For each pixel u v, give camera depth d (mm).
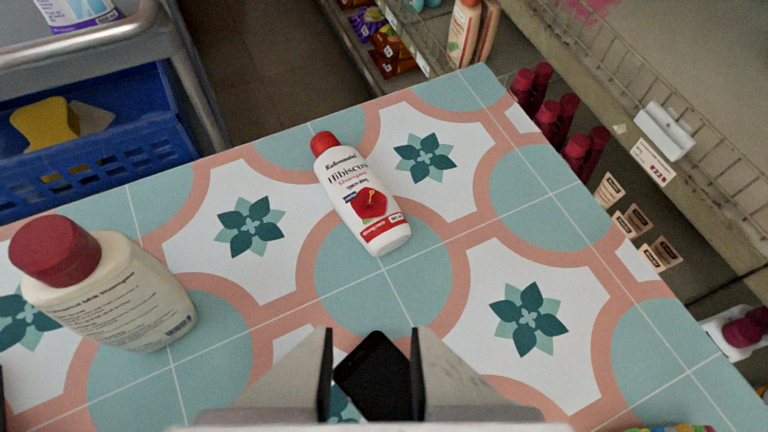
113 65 653
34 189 868
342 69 1855
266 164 592
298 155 601
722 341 679
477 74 686
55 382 456
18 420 439
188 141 931
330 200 544
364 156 604
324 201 568
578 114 1080
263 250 533
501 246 546
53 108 963
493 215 567
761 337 650
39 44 538
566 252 546
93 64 640
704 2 760
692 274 889
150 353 472
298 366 132
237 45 1900
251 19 1981
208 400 452
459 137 626
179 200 562
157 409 447
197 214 553
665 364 486
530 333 496
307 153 603
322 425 92
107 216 547
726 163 598
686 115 637
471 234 553
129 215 549
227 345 479
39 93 1034
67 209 550
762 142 618
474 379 129
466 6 986
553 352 487
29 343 473
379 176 590
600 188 860
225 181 577
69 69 631
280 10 2017
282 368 131
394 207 529
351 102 1770
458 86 673
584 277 531
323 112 1740
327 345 142
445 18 1232
